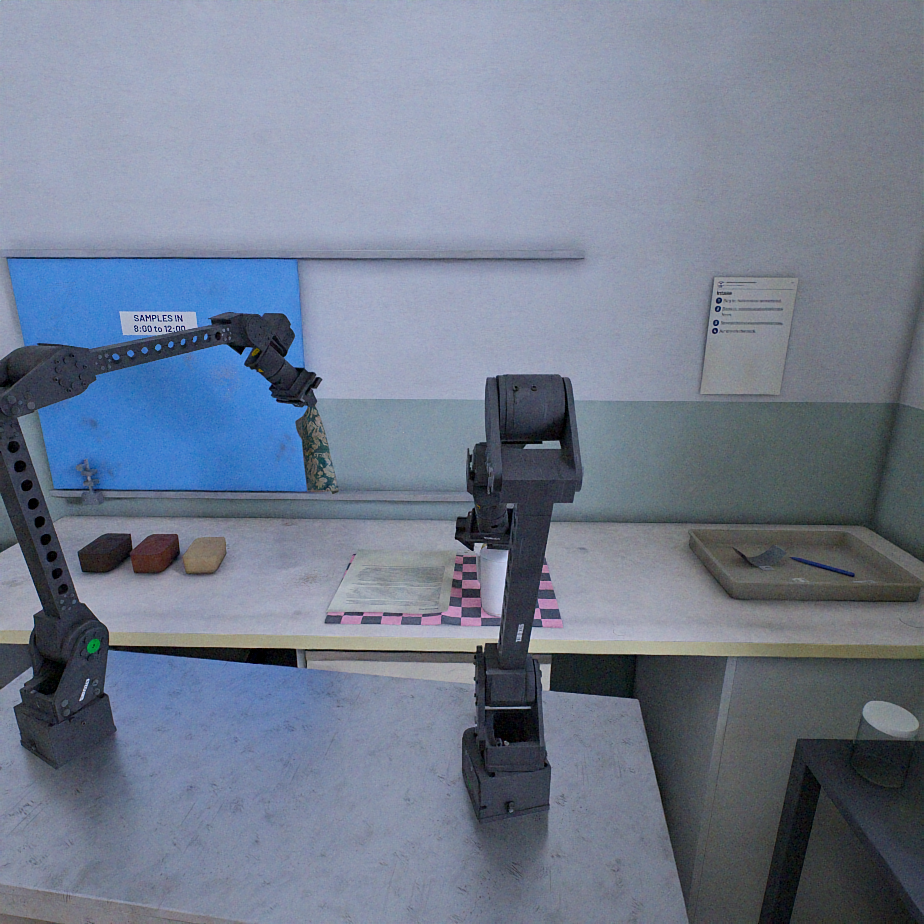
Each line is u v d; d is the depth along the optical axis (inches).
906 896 33.59
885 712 40.76
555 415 22.86
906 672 47.15
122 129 57.29
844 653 44.93
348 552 59.71
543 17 53.76
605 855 28.37
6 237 60.46
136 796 31.55
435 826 29.87
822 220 58.13
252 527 65.74
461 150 57.11
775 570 55.87
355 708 38.15
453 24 54.09
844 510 66.83
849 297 60.16
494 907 25.99
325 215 59.11
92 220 59.78
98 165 58.28
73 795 31.59
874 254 58.91
